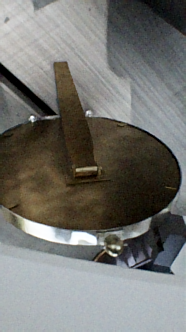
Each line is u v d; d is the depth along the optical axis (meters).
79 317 0.086
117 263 0.320
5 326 0.077
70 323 0.083
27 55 0.212
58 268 0.098
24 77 0.220
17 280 0.090
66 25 0.205
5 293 0.085
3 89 0.222
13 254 0.097
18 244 0.312
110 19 0.208
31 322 0.080
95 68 0.227
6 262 0.094
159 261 0.150
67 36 0.210
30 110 0.236
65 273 0.097
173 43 0.226
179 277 0.109
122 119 0.255
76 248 0.331
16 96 0.228
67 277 0.096
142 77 0.238
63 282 0.094
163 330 0.089
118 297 0.095
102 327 0.085
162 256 0.148
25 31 0.202
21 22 0.198
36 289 0.089
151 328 0.088
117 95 0.242
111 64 0.227
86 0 0.198
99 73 0.229
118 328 0.086
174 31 0.221
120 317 0.089
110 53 0.222
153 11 0.210
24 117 0.237
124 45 0.221
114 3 0.203
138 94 0.245
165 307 0.096
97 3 0.201
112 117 0.252
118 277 0.101
